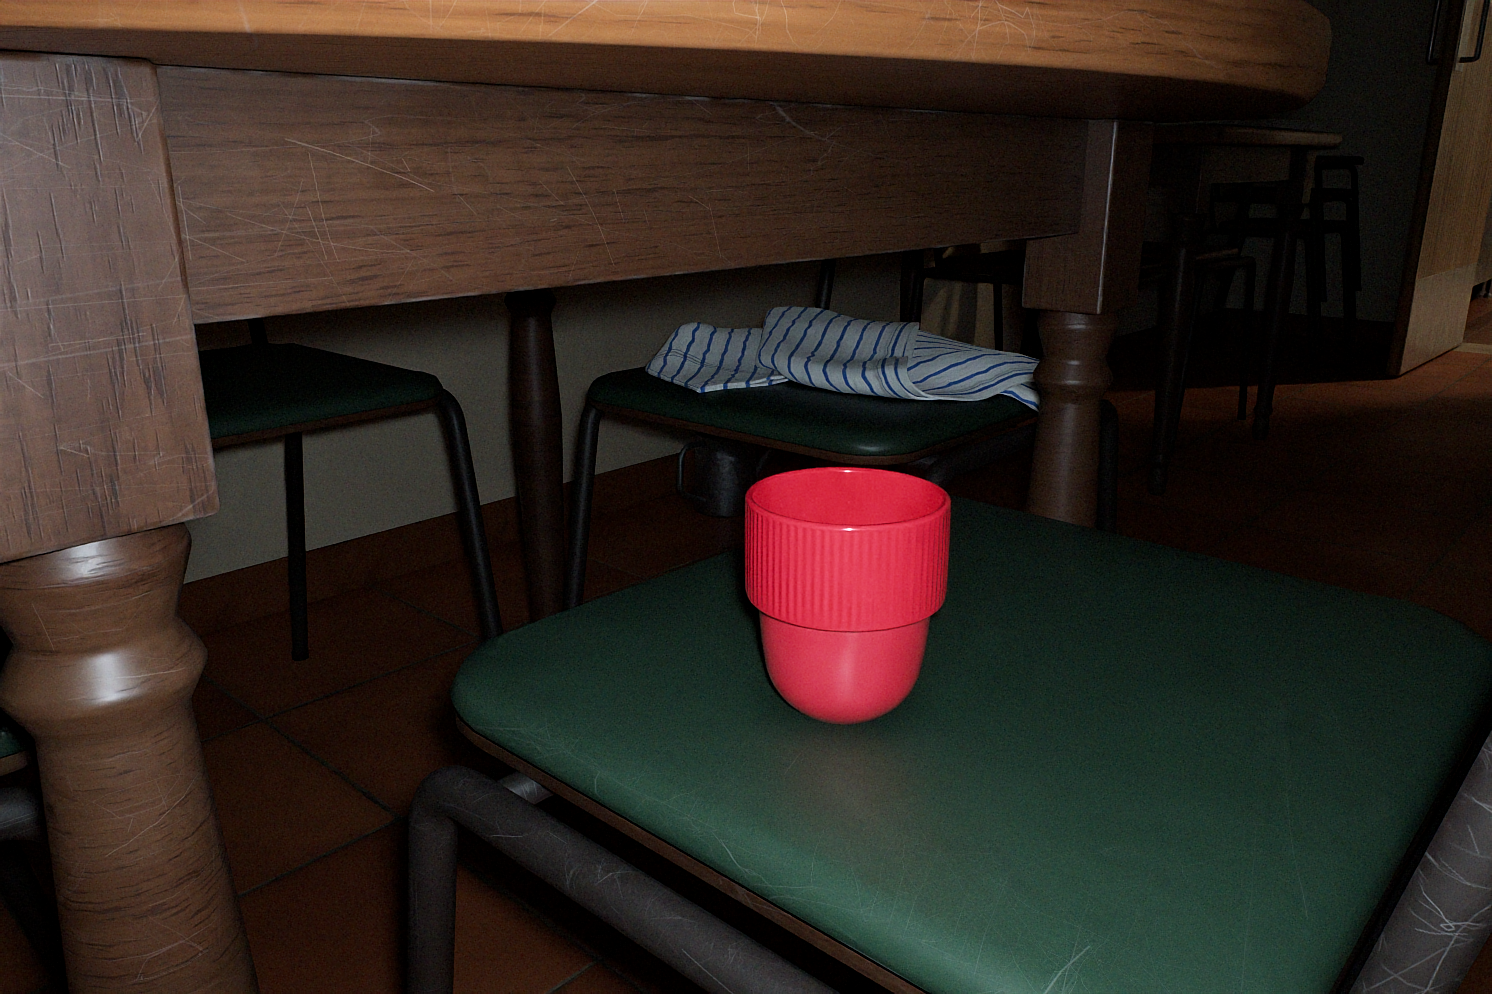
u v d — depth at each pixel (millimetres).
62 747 331
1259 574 599
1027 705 454
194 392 321
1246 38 375
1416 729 438
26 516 295
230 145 334
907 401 1011
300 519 1484
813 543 395
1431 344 3842
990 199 664
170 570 334
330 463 1761
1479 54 3322
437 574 1895
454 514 1946
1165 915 327
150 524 319
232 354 1241
